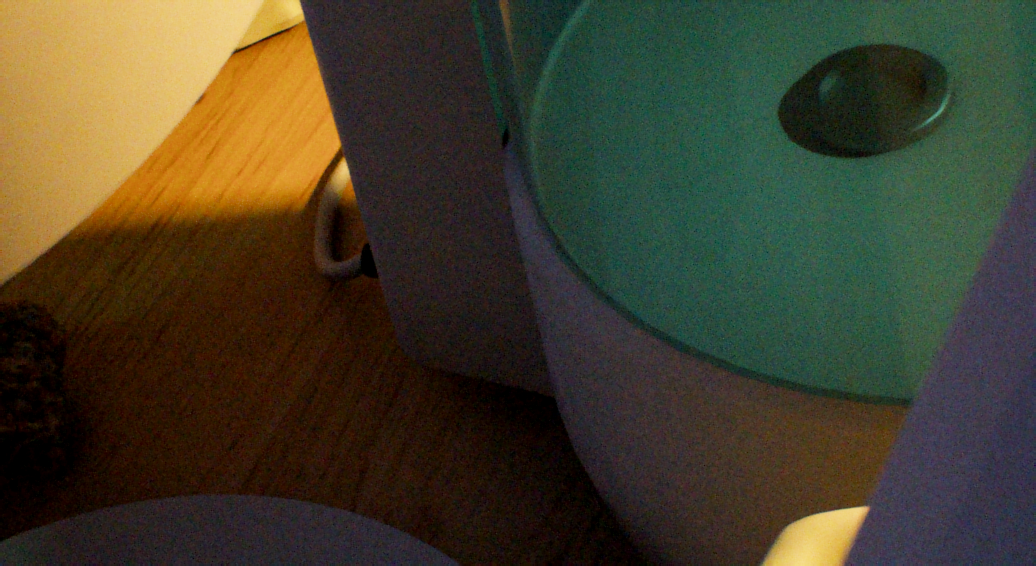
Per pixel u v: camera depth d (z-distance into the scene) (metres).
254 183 0.644
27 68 0.265
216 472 0.568
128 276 0.625
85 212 0.277
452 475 0.554
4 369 0.571
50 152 0.271
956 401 0.055
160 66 0.279
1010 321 0.054
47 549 0.535
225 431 0.578
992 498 0.051
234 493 0.562
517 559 0.533
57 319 0.618
